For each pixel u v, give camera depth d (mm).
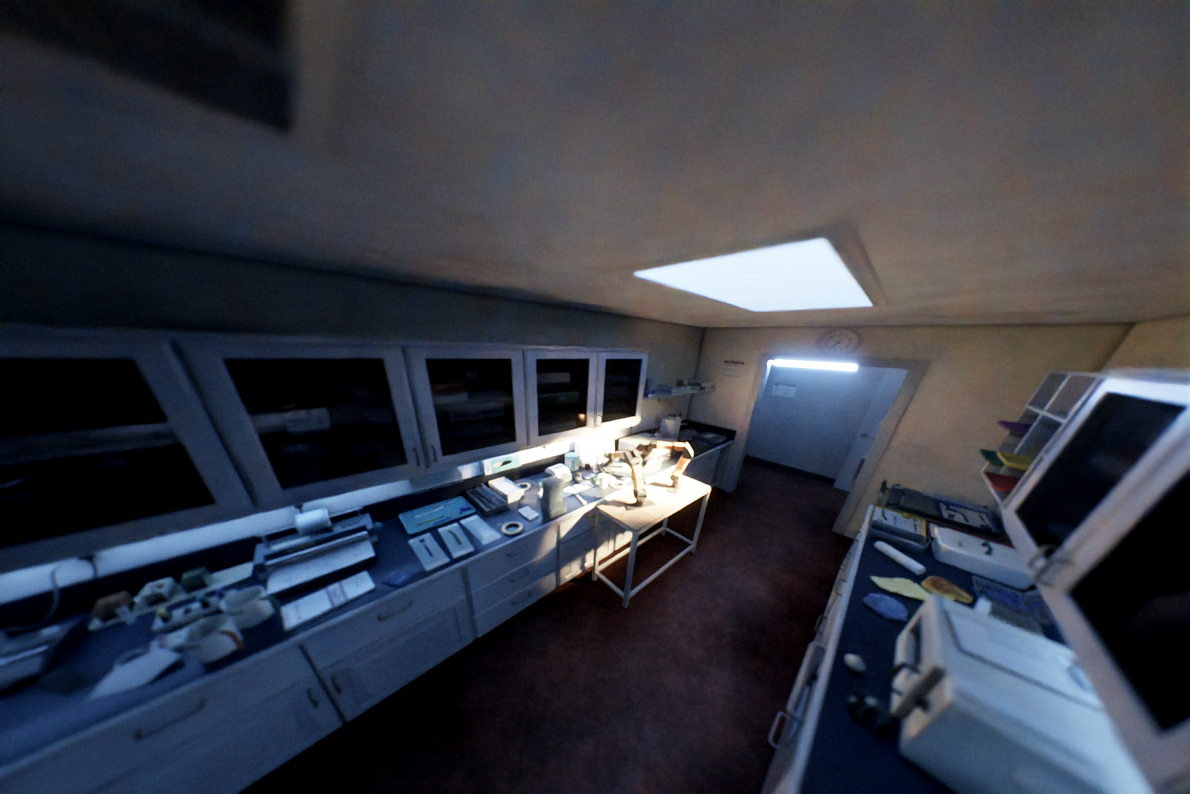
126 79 284
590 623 1785
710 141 348
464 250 818
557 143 364
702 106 299
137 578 1077
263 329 1098
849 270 837
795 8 211
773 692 1464
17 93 321
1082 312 1348
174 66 303
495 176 443
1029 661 737
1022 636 808
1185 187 396
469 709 1344
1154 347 1373
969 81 260
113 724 743
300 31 231
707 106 299
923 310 1484
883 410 3247
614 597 1977
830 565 2367
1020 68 246
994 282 908
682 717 1349
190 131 371
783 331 2731
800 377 3842
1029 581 1285
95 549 836
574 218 578
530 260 889
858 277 907
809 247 684
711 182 433
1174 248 596
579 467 2409
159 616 961
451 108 316
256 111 344
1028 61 240
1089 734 599
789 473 4149
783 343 2754
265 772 1052
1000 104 281
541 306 1836
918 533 1695
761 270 893
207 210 618
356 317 1264
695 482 2235
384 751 1197
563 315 1966
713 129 329
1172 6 200
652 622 1809
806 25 221
